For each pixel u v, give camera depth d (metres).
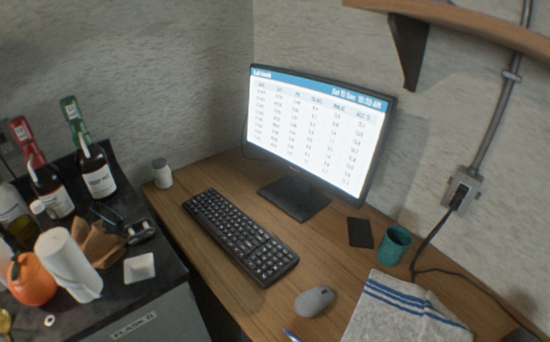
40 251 0.353
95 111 0.743
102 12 0.579
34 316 0.415
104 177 0.646
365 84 0.669
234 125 1.140
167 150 1.002
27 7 0.437
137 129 0.874
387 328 0.522
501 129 0.411
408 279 0.620
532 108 0.327
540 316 0.422
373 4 0.335
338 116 0.608
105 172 0.645
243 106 1.109
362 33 0.590
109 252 0.529
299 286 0.634
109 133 0.815
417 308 0.541
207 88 0.953
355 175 0.639
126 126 0.841
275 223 0.808
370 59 0.615
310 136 0.706
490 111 0.417
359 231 0.756
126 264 0.506
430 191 0.644
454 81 0.459
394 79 0.588
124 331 0.525
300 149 0.755
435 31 0.434
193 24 0.768
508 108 0.377
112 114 0.786
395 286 0.604
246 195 0.920
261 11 0.829
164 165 0.919
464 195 0.493
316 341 0.523
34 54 0.527
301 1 0.679
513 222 0.456
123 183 0.753
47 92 0.612
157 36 0.724
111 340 0.514
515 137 0.388
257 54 0.969
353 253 0.702
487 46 0.353
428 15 0.275
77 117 0.536
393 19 0.350
